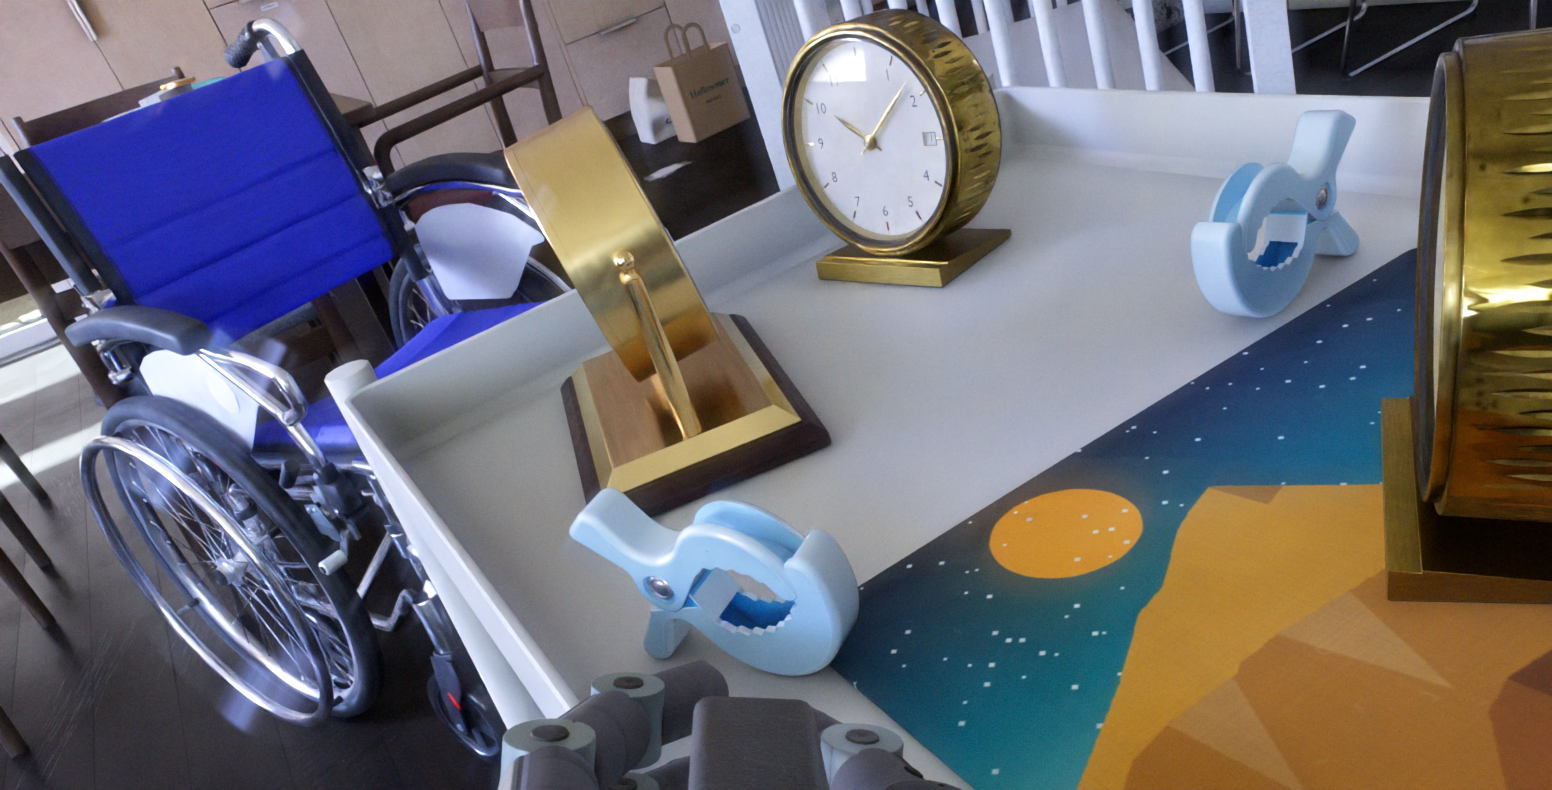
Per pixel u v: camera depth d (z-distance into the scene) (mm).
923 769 317
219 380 1577
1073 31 2734
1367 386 407
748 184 3917
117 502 3048
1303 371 426
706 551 346
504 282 1947
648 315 463
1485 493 286
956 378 503
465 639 661
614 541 366
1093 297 532
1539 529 317
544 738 198
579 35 4859
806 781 123
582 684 394
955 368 512
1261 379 430
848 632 348
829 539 337
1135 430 424
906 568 393
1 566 2458
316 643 1650
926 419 480
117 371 1733
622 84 4989
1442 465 286
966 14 5216
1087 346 494
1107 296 529
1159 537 368
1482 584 307
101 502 1877
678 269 468
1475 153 265
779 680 365
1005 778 303
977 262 607
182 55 4245
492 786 1648
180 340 1479
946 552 394
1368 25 3379
